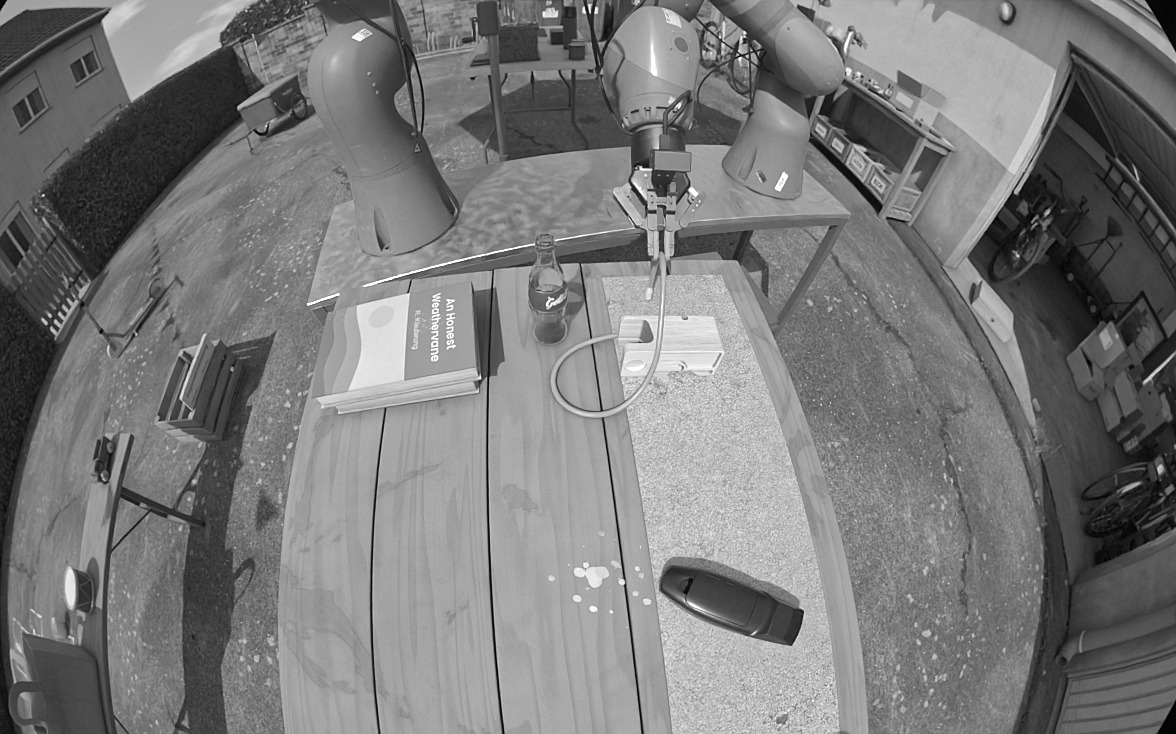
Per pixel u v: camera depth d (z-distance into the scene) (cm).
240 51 356.7
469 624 35.6
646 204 46.7
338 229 75.2
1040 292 205.5
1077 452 108.8
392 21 40.2
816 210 82.4
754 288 135.0
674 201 45.4
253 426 124.4
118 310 169.9
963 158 147.3
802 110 69.2
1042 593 71.8
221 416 119.3
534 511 42.8
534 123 260.4
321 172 236.9
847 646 32.2
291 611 33.7
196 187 274.7
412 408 49.4
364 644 33.0
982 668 64.9
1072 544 78.2
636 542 41.0
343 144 49.2
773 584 37.5
